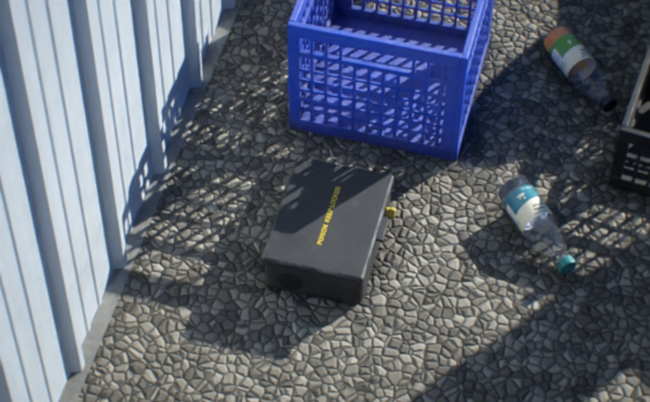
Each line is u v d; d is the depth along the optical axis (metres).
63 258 2.567
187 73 3.170
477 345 2.838
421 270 2.939
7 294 2.389
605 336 2.851
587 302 2.897
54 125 2.453
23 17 2.231
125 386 2.780
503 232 2.994
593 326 2.864
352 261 2.840
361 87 3.207
